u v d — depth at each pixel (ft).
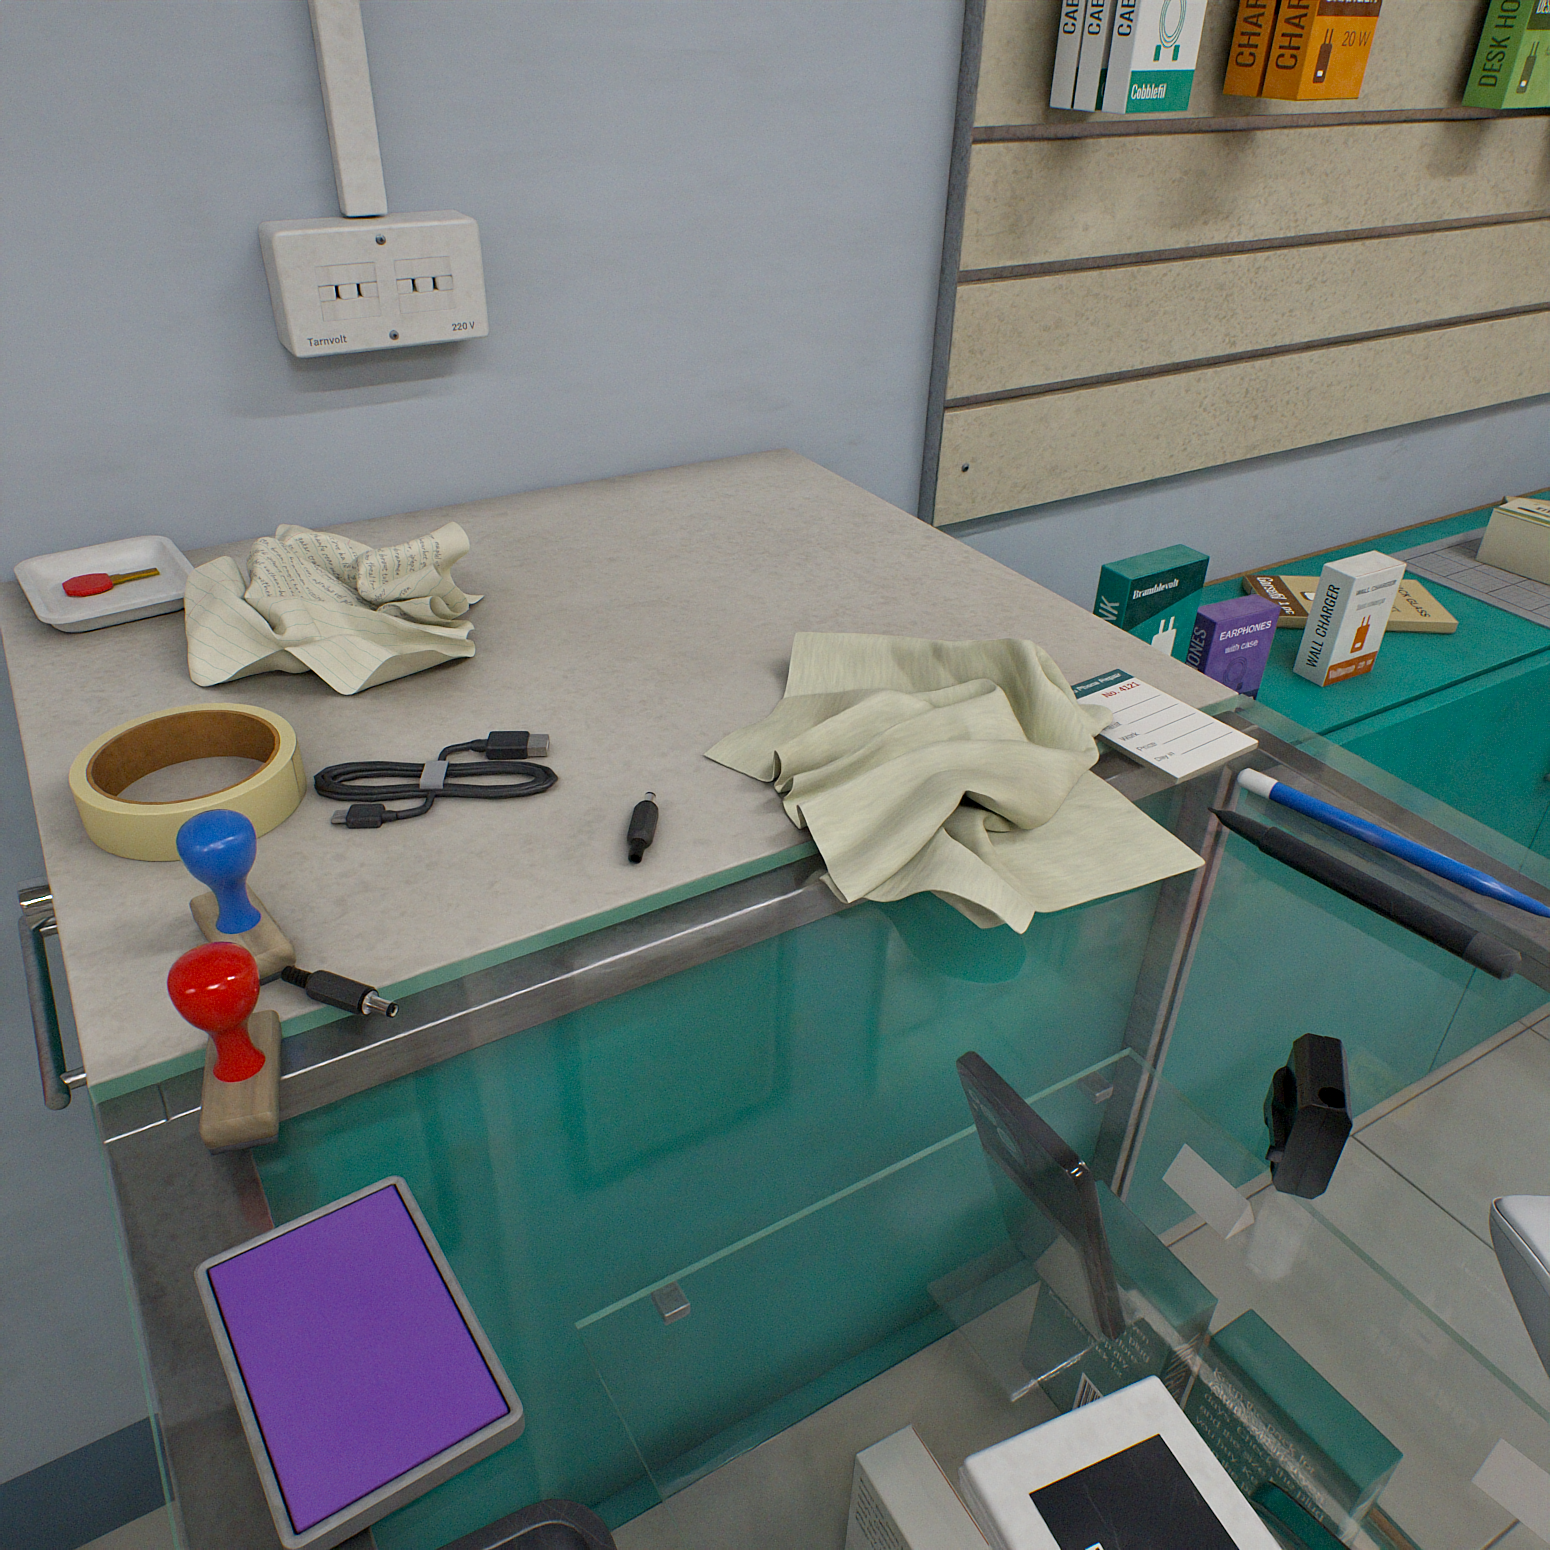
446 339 2.524
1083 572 4.070
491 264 2.613
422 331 2.491
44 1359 3.413
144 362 2.367
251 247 2.366
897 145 2.969
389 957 1.522
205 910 1.517
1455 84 3.775
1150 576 3.148
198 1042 1.395
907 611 2.387
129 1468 3.790
